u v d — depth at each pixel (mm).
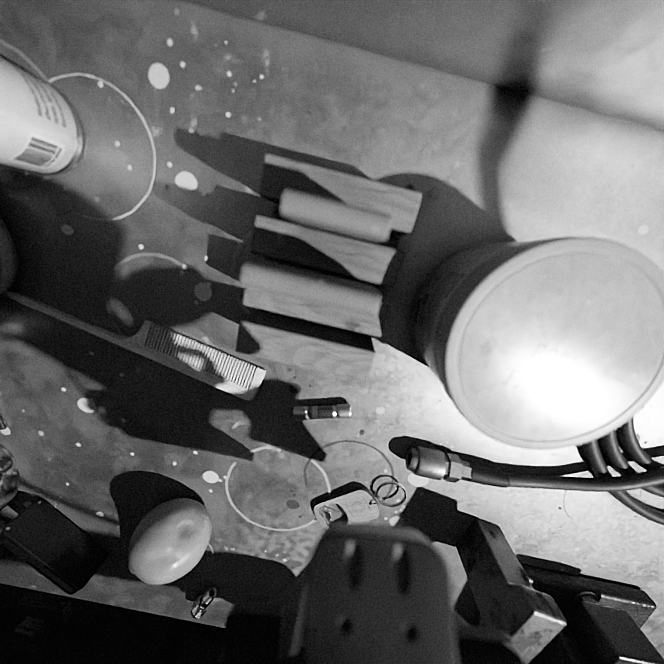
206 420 278
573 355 156
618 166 210
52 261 242
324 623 89
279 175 173
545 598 225
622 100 183
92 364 266
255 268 133
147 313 251
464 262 190
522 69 178
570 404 164
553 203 218
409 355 254
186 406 275
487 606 247
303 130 210
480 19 151
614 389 160
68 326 257
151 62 202
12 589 1370
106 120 213
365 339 226
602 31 142
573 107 202
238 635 144
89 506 312
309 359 205
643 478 256
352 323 197
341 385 264
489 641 135
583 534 301
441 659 84
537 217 221
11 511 317
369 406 269
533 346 155
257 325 199
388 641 86
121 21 197
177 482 299
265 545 319
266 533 314
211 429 281
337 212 125
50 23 198
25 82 179
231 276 241
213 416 277
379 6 159
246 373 258
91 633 1438
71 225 234
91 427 285
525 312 151
